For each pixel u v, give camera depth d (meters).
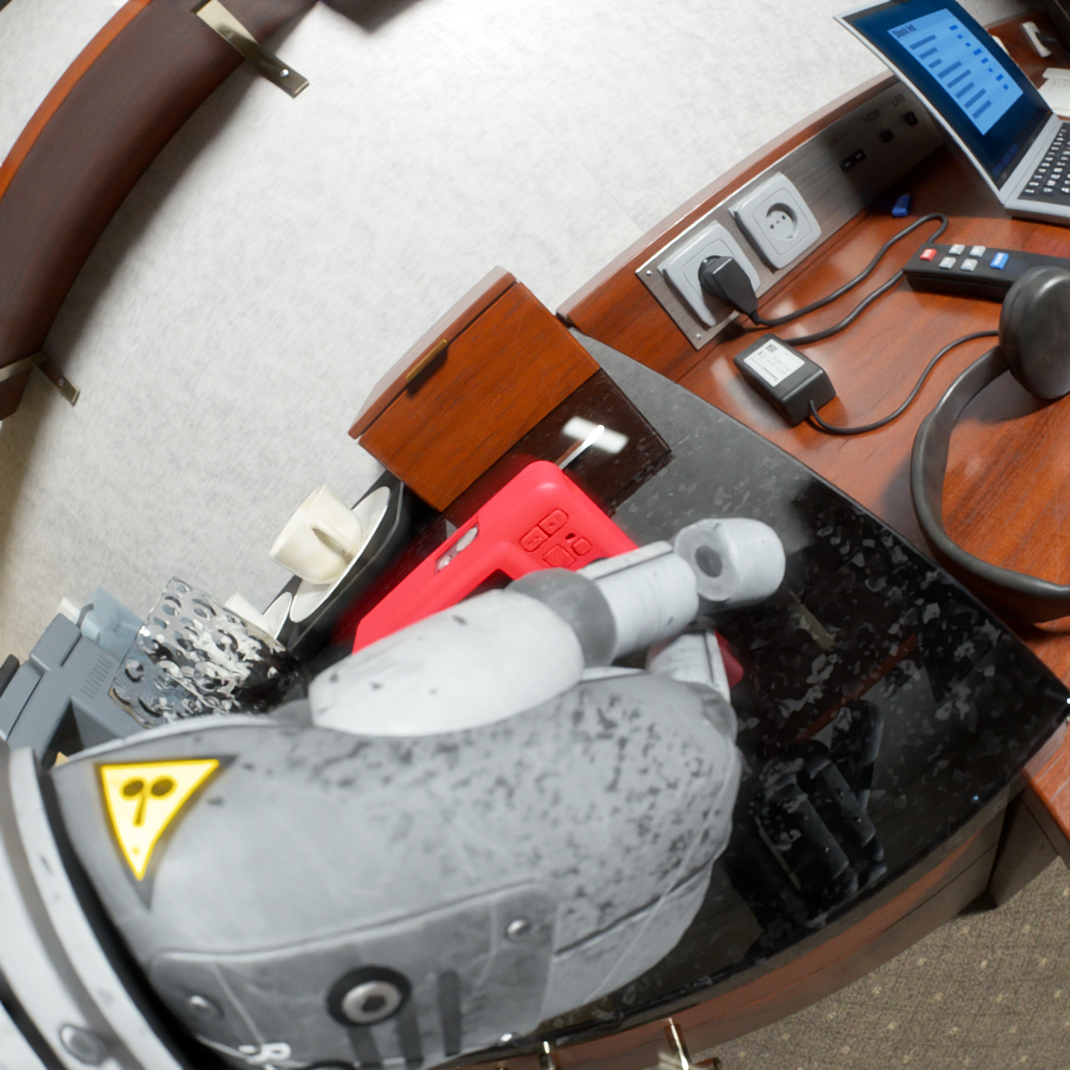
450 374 0.350
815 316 0.414
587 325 0.478
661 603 0.082
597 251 0.494
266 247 0.432
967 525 0.211
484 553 0.161
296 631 0.488
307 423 0.529
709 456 0.214
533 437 0.366
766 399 0.383
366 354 0.507
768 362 0.375
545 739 0.054
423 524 0.417
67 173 0.227
